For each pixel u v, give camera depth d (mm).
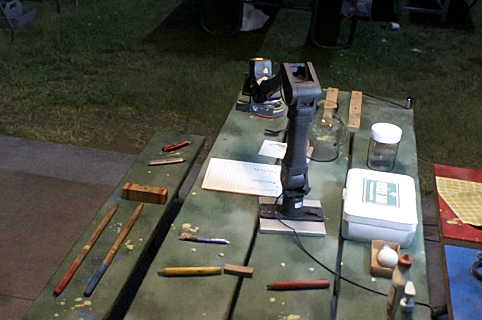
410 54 6185
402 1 7213
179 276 1890
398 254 2016
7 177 3842
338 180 2438
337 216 2226
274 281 1902
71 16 6455
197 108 4837
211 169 2430
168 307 1774
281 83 2090
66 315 2196
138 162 3123
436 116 4958
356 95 3105
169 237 2050
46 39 5827
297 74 2073
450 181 3065
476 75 5876
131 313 1743
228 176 2395
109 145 4292
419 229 2194
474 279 2435
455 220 2778
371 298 1869
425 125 4830
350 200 2125
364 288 1902
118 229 2642
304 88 2005
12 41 5753
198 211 2189
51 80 5088
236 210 2211
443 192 2971
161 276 1884
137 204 2809
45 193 3724
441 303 3149
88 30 6060
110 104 4804
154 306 1773
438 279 3308
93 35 6031
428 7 7675
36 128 4423
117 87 5029
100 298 2281
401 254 2064
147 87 4989
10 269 3130
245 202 2259
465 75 5898
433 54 6243
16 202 3624
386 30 6937
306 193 2150
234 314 1769
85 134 4400
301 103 2024
